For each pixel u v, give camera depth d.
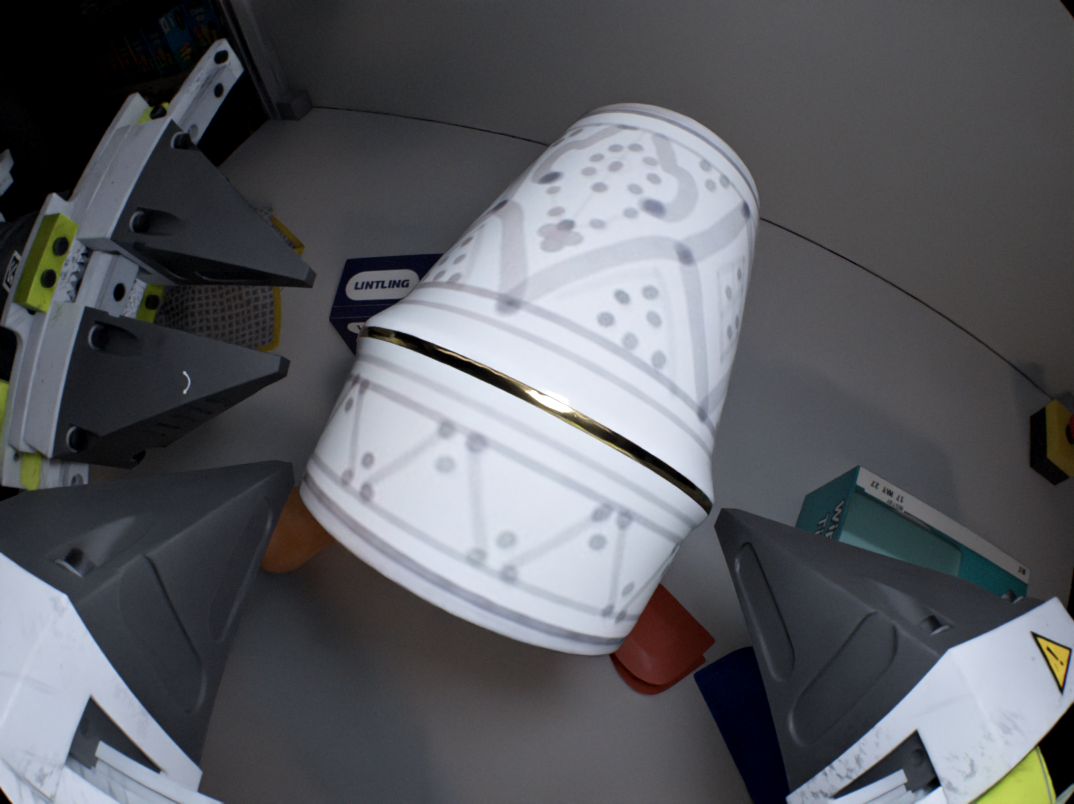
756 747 0.275
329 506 0.074
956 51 0.184
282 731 0.291
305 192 0.511
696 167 0.090
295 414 0.397
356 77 0.517
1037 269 0.275
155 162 0.098
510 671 0.313
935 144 0.271
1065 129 0.146
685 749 0.282
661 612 0.282
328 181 0.515
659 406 0.077
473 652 0.319
